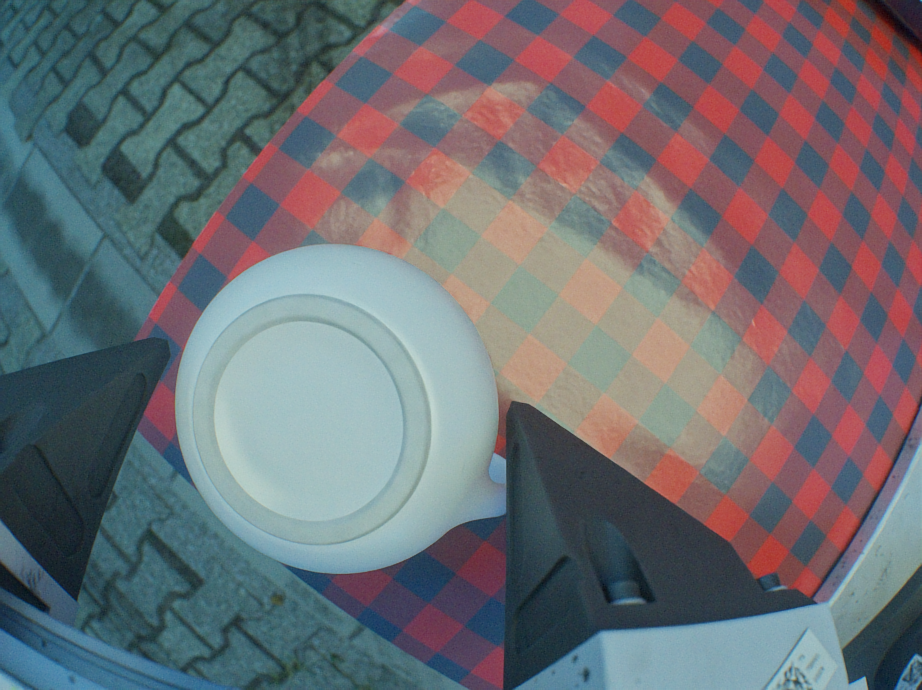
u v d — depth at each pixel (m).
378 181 0.158
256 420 0.091
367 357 0.090
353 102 0.158
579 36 0.155
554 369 0.156
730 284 0.153
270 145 0.159
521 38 0.156
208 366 0.088
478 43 0.157
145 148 0.913
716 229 0.154
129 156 0.915
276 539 0.090
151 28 0.916
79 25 0.929
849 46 0.150
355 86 0.158
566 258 0.155
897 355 0.150
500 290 0.156
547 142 0.156
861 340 0.151
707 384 0.154
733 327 0.153
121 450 0.084
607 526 0.070
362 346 0.089
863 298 0.151
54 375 0.073
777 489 0.152
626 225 0.155
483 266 0.156
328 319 0.088
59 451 0.061
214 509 0.094
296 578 0.900
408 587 0.157
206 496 0.093
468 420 0.092
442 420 0.089
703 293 0.154
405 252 0.157
